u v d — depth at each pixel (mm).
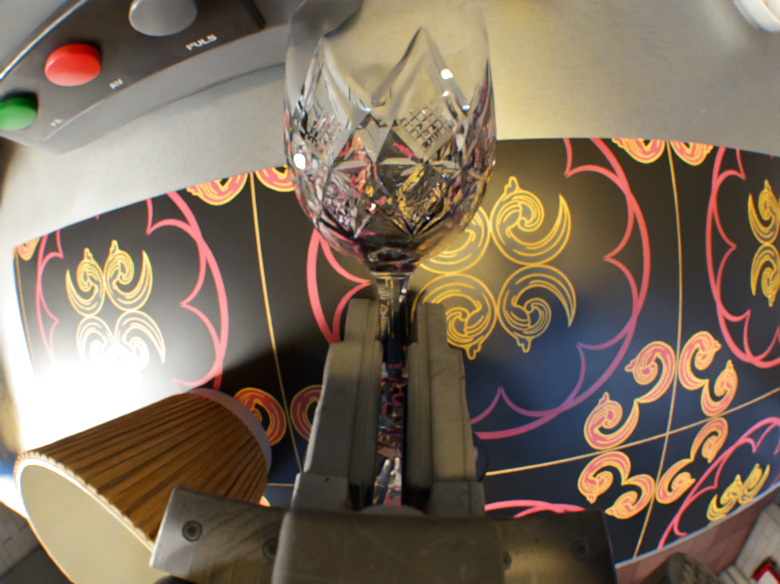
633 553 188
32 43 59
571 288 167
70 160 174
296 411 183
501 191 163
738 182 150
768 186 148
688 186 155
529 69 154
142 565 121
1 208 183
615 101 153
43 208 180
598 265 164
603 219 161
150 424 121
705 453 175
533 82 155
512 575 52
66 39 68
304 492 73
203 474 116
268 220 171
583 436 177
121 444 101
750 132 145
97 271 181
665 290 163
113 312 184
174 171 171
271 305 176
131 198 175
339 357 107
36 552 1125
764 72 135
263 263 174
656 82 149
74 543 100
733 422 170
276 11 105
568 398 174
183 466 111
